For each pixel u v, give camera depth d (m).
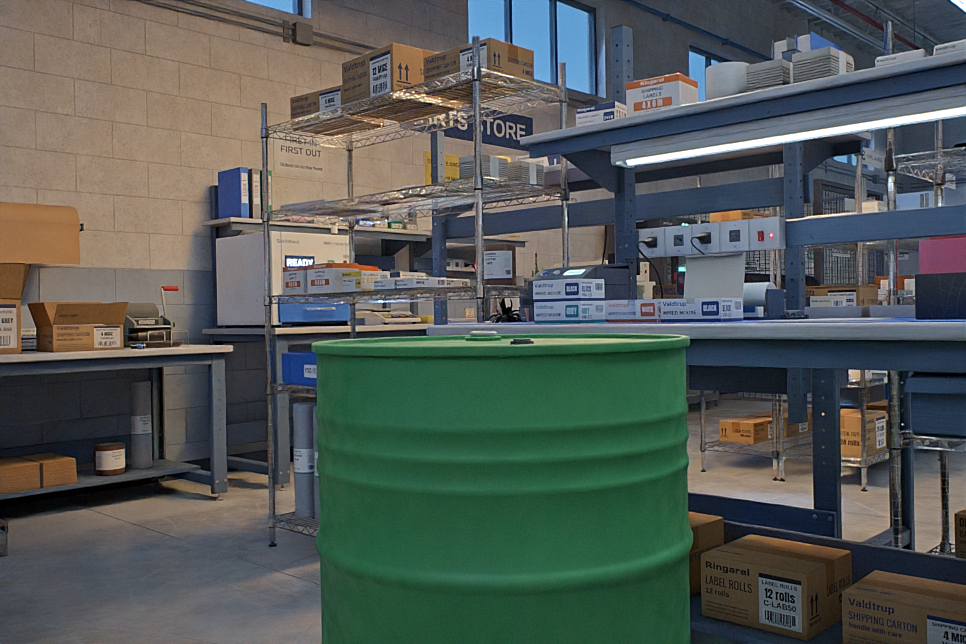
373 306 6.306
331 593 1.305
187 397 5.287
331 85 6.062
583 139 2.624
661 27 9.011
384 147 6.392
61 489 4.287
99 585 3.163
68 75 4.811
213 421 4.575
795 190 2.763
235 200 5.181
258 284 4.932
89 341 4.187
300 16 5.887
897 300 2.581
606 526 1.184
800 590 2.124
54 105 4.757
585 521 1.172
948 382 1.601
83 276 4.858
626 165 2.598
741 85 2.356
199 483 5.090
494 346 1.147
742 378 3.239
